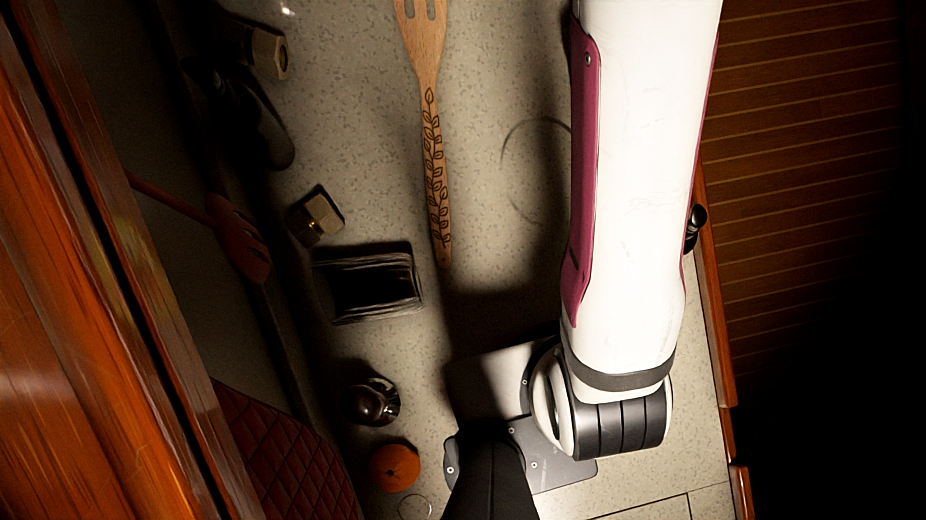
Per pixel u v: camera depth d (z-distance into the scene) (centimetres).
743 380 164.1
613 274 24.3
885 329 169.2
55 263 9.2
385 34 54.3
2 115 8.8
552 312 63.4
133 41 43.0
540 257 61.8
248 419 33.7
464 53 55.9
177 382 11.4
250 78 53.0
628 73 17.8
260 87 53.3
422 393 62.7
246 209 53.2
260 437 34.7
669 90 18.4
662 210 22.1
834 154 154.0
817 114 150.6
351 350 60.2
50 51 10.1
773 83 146.6
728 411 70.2
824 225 158.1
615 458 68.9
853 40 148.0
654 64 17.6
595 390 30.8
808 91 148.8
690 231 52.0
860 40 148.4
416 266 59.6
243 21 51.9
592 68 18.3
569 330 29.1
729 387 66.1
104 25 39.3
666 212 22.2
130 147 38.4
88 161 10.4
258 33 49.5
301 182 55.8
